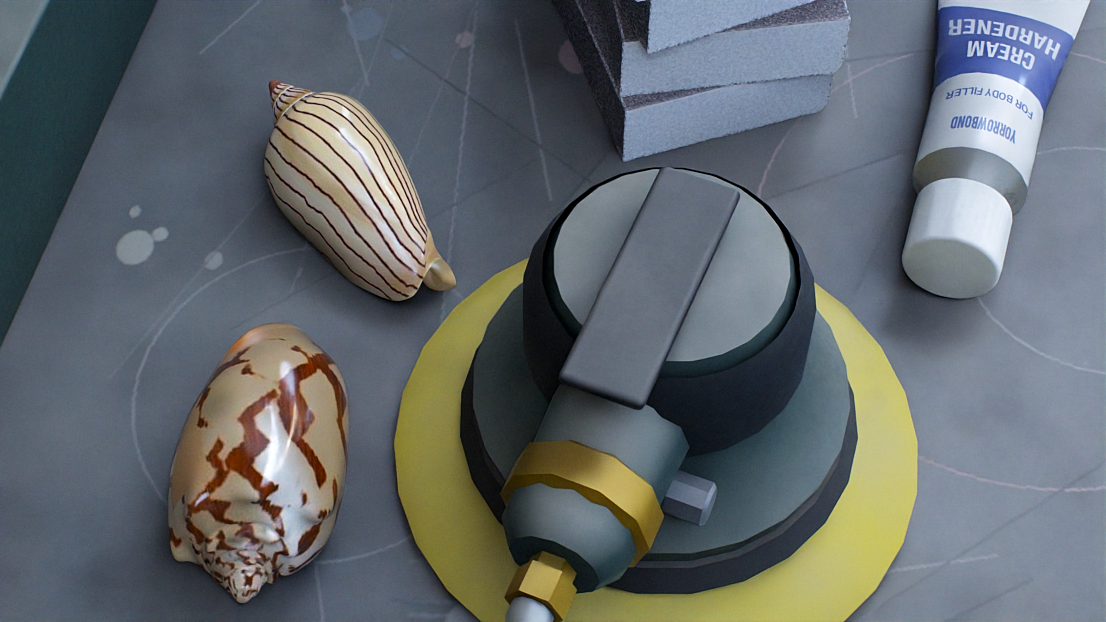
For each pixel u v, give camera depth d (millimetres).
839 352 582
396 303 632
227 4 702
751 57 641
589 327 503
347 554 583
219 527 553
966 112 635
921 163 635
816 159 666
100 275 637
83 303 631
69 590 576
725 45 635
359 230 622
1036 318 631
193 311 630
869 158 666
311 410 571
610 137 670
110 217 650
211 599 575
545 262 536
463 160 664
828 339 581
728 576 556
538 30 696
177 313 630
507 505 515
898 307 633
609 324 504
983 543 587
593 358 498
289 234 647
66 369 618
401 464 593
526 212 652
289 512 556
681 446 525
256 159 664
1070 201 657
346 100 640
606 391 493
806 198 656
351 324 628
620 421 513
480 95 680
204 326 627
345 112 634
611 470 504
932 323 629
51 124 628
